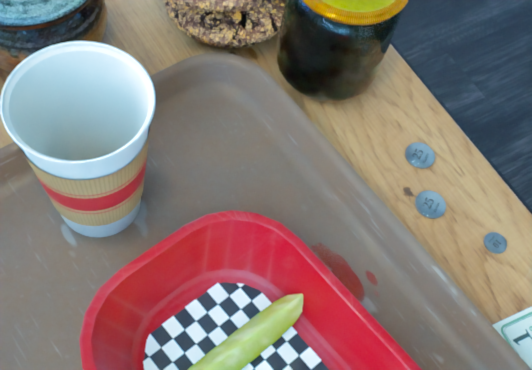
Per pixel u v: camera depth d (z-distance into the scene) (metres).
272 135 0.546
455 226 0.528
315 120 0.562
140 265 0.432
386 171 0.546
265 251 0.465
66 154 0.480
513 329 0.492
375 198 0.507
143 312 0.451
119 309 0.431
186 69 0.548
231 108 0.554
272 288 0.474
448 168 0.554
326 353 0.458
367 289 0.491
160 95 0.544
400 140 0.562
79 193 0.412
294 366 0.452
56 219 0.490
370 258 0.503
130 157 0.401
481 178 0.553
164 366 0.443
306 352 0.458
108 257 0.480
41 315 0.455
